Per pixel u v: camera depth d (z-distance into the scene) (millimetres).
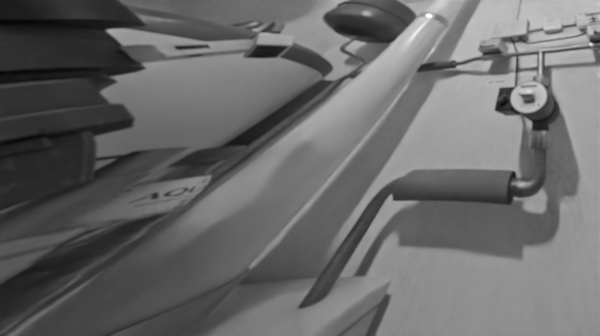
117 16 271
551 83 591
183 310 344
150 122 556
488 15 1059
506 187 353
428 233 425
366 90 512
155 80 558
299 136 432
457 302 364
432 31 734
